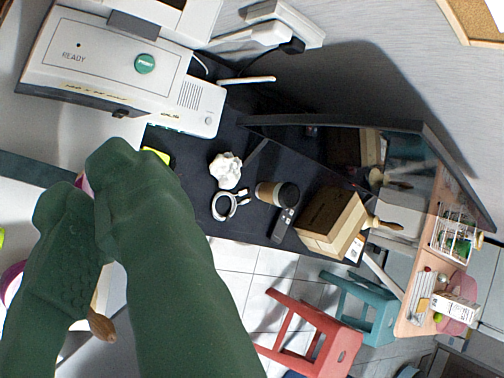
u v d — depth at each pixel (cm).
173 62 34.2
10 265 42.0
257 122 67.9
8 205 38.9
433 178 65.7
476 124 62.7
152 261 7.3
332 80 70.7
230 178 79.6
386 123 48.1
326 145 70.4
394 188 91.1
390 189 94.5
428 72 50.7
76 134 41.2
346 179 102.7
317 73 69.2
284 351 213.4
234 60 72.2
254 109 80.3
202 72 67.9
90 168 9.5
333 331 161.8
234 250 165.6
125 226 8.3
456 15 29.4
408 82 58.2
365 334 196.0
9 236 40.5
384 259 259.9
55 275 10.1
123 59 30.6
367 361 300.5
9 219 39.7
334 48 54.8
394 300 189.9
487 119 57.6
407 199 99.8
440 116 68.0
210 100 68.7
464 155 85.7
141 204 8.6
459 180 59.4
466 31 31.9
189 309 6.1
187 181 77.2
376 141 56.3
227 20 52.5
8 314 10.1
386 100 71.8
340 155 75.3
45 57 25.3
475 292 163.3
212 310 6.2
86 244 11.3
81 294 11.0
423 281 137.8
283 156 91.9
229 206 87.1
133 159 9.8
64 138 40.4
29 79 27.6
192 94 65.6
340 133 58.8
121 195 9.2
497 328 200.7
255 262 176.6
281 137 74.2
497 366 378.0
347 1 37.6
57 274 10.2
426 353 415.4
